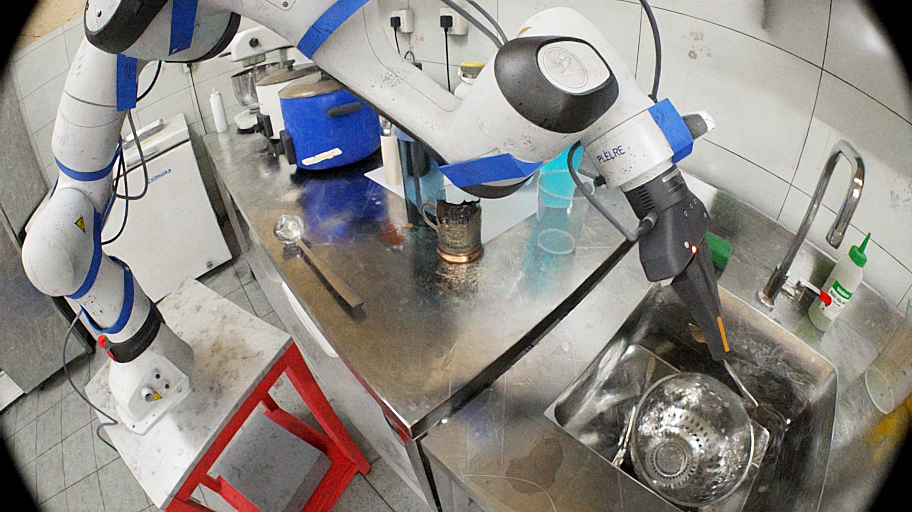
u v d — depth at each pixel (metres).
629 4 0.561
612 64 0.267
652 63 0.601
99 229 0.313
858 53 0.228
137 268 1.371
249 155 1.001
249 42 1.032
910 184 0.220
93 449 0.823
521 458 0.338
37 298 0.824
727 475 0.399
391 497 0.963
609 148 0.289
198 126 1.842
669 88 0.601
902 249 0.264
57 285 0.224
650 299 0.619
